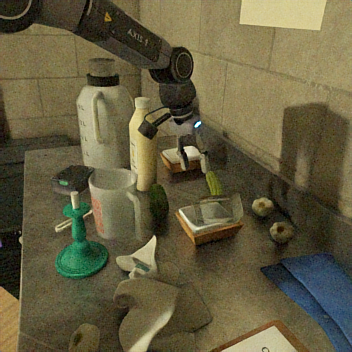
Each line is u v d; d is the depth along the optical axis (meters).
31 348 0.502
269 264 0.671
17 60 1.649
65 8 0.392
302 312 0.569
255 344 0.509
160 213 0.756
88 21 0.415
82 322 0.541
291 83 0.767
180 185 0.958
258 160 0.909
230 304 0.579
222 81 1.051
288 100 0.783
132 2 1.728
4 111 1.722
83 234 0.633
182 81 0.556
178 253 0.692
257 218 0.816
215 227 0.710
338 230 0.674
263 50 0.844
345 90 0.637
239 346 0.505
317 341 0.523
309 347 0.513
